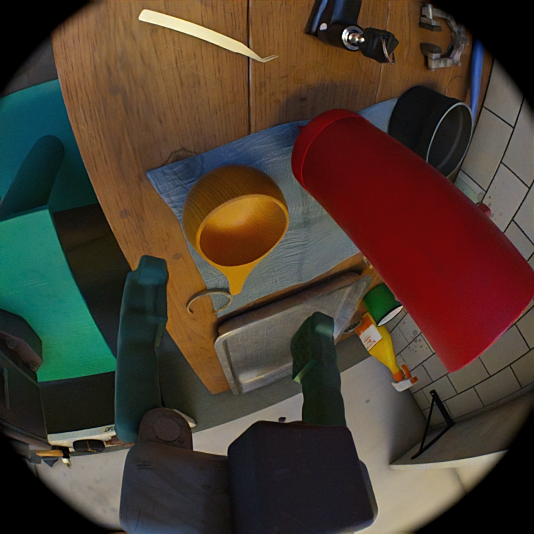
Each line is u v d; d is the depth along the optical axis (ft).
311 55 0.641
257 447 0.178
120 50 0.443
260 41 0.565
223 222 0.947
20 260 0.921
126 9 0.363
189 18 0.450
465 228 0.355
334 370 0.472
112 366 1.913
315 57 0.649
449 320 0.354
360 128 0.544
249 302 1.498
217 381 2.333
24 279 0.997
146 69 0.514
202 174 0.822
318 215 1.199
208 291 1.249
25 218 0.815
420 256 0.399
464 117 0.823
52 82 2.018
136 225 0.853
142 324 0.367
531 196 0.939
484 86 0.928
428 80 0.825
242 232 0.966
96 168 0.647
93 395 2.507
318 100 0.774
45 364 1.529
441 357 0.394
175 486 0.168
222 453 2.249
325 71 0.697
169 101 0.609
